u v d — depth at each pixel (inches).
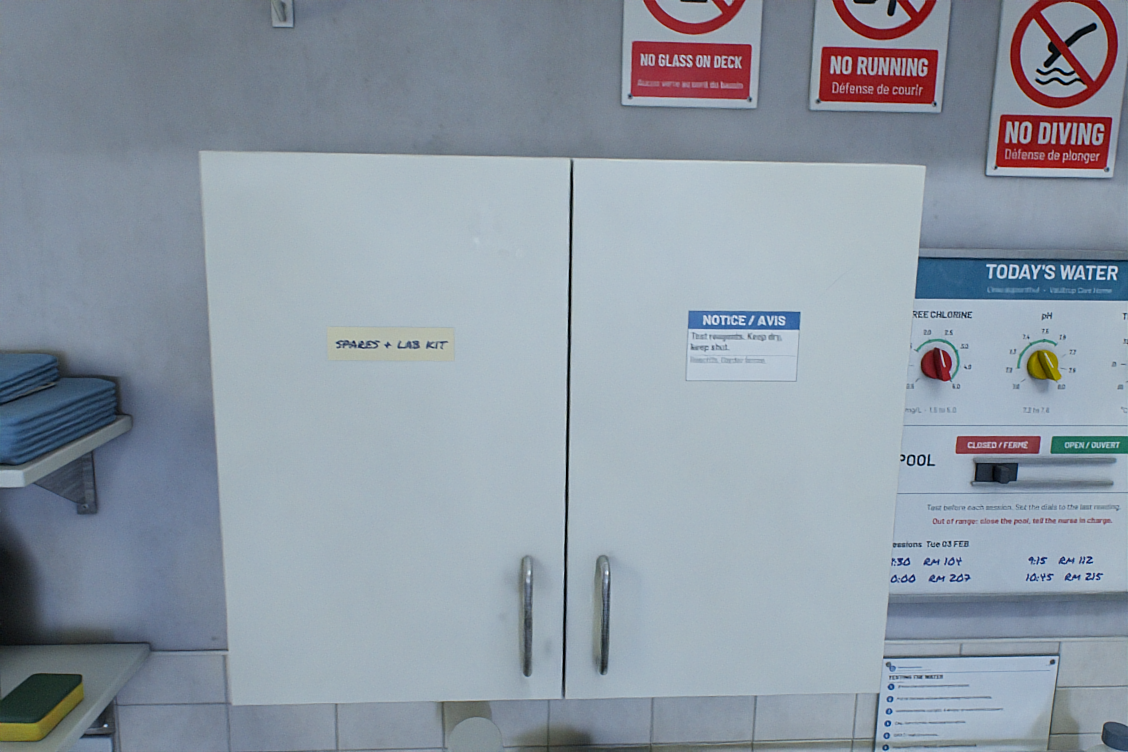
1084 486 48.62
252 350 34.48
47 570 46.58
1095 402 47.75
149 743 48.58
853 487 37.09
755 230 34.84
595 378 35.54
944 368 45.78
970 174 45.76
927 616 50.27
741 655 38.20
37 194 43.09
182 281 44.28
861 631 38.34
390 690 37.48
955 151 45.49
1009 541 48.94
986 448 47.84
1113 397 47.76
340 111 43.26
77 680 41.24
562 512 36.50
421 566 36.55
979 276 46.05
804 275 35.30
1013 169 45.64
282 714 48.75
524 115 43.83
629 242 34.62
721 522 37.01
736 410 36.15
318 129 43.35
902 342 36.06
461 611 37.02
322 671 37.13
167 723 48.43
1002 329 46.66
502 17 42.92
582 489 36.37
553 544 36.73
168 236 43.84
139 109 42.66
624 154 44.48
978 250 45.61
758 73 43.97
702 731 50.56
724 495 36.80
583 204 34.24
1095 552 49.40
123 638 47.53
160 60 42.32
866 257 35.32
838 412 36.44
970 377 47.04
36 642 47.27
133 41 42.09
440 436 35.58
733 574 37.48
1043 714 51.54
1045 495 48.57
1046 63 44.75
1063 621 50.87
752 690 38.54
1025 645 50.83
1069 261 46.21
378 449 35.52
